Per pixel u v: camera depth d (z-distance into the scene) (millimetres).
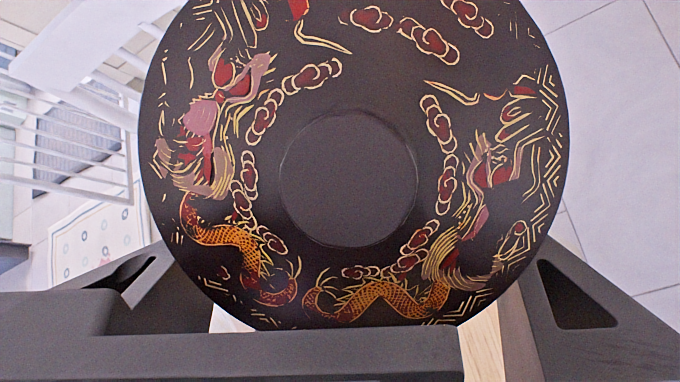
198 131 94
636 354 93
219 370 73
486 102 90
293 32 87
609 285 105
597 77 1095
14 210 2401
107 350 77
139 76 1894
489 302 107
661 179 991
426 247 92
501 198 95
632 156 1028
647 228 988
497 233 98
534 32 95
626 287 987
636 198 1009
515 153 94
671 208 972
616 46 1086
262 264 97
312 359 73
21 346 79
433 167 85
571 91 1119
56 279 2066
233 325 434
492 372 378
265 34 89
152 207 105
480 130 89
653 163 1004
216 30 94
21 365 77
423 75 86
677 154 985
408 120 83
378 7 88
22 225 2329
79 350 78
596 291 104
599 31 1111
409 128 83
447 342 73
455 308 106
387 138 75
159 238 1775
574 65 1127
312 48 86
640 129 1029
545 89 96
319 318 105
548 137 98
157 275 104
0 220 2337
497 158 92
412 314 104
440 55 87
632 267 988
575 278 107
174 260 111
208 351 75
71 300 85
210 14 95
